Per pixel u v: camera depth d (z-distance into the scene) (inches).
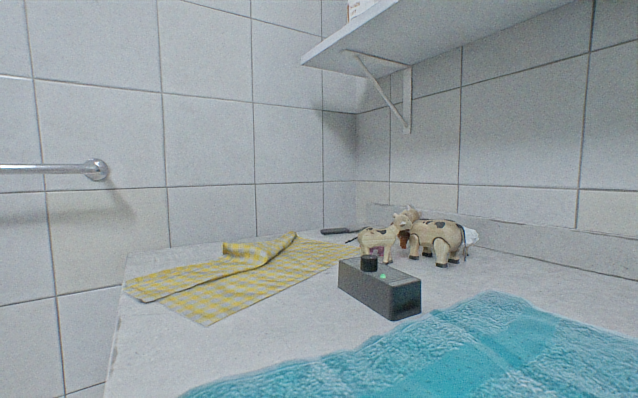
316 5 30.92
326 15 31.64
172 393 7.82
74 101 21.37
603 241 16.22
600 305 12.66
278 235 27.50
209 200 26.94
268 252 19.08
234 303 13.16
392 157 30.30
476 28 20.16
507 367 8.48
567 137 17.77
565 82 17.69
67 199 21.62
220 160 27.16
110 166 22.81
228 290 14.62
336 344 10.03
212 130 26.57
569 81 17.53
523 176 19.97
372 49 23.65
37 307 21.25
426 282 15.51
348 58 25.55
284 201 30.87
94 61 21.78
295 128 30.84
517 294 13.83
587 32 16.73
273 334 10.69
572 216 17.81
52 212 21.24
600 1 16.22
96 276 22.91
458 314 11.33
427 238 18.45
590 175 16.98
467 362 8.55
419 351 9.21
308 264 18.68
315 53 24.78
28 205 20.55
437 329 10.37
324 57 25.28
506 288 14.55
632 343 9.47
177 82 24.76
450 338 9.76
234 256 19.30
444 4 17.21
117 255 23.53
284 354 9.50
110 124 22.59
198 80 25.60
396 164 29.90
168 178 25.02
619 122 15.85
